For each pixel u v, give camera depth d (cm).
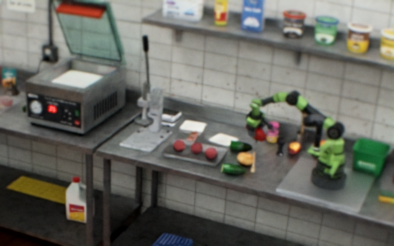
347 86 396.3
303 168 388.4
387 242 428.7
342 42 379.0
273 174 385.2
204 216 478.1
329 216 438.3
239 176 381.9
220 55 421.3
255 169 389.2
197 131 420.5
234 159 398.2
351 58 360.2
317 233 447.2
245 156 388.6
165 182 479.2
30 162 521.4
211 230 463.4
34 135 417.7
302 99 361.9
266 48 406.9
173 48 432.2
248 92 424.5
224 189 462.2
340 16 379.5
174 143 401.5
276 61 408.0
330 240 445.4
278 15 394.7
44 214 473.8
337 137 359.4
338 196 364.1
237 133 426.9
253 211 460.2
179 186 475.9
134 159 395.3
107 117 440.5
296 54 399.0
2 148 526.9
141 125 401.4
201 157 398.0
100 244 449.8
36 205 483.1
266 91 419.3
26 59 481.9
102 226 463.6
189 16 398.8
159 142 409.5
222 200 466.5
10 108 449.4
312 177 373.8
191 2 394.5
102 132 422.3
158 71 443.8
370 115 398.0
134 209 482.2
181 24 392.8
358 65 387.9
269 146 413.7
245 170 382.0
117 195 497.0
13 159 527.1
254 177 381.5
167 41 431.8
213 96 435.7
